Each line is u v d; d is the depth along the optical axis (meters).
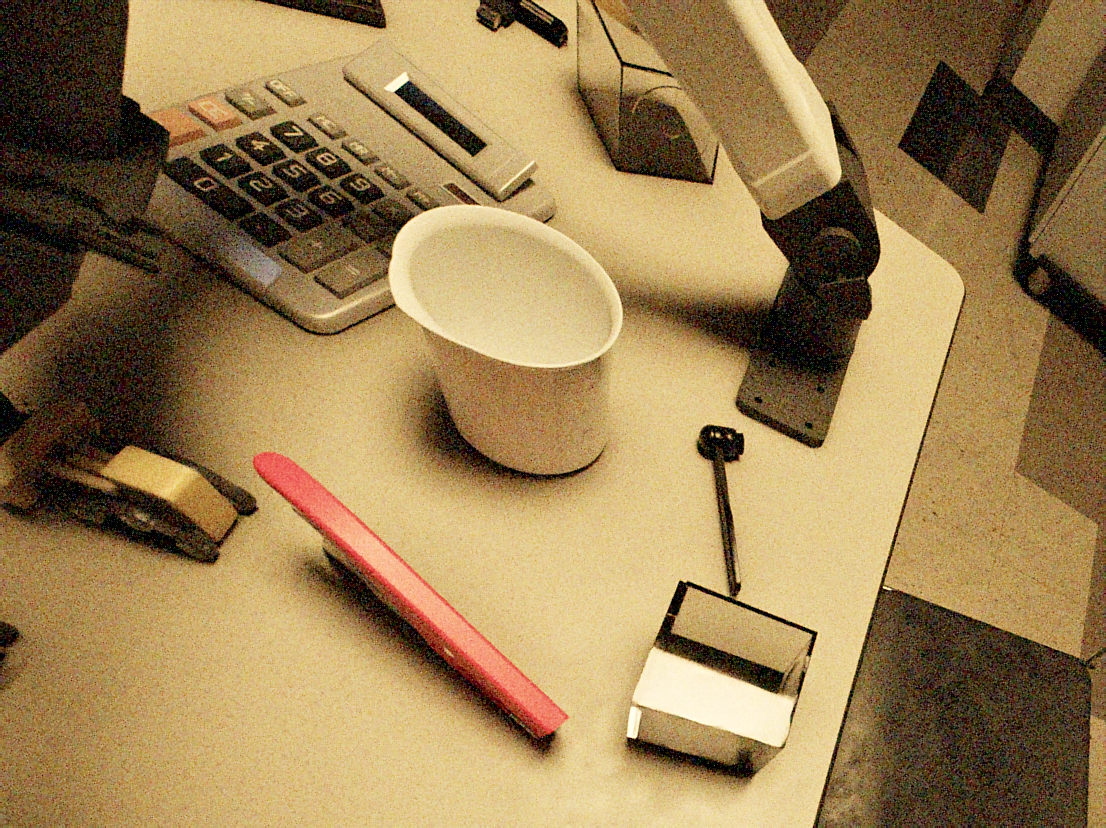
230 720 0.275
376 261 0.338
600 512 0.388
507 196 0.388
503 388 0.302
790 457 0.472
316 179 0.332
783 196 0.356
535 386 0.304
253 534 0.295
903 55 1.886
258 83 0.329
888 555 0.499
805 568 0.456
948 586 1.456
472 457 0.356
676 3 0.270
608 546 0.385
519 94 0.424
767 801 0.401
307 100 0.340
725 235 0.489
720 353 0.461
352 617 0.309
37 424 0.241
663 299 0.446
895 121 1.782
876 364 0.541
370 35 0.378
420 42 0.394
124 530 0.269
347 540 0.255
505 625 0.345
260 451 0.303
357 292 0.333
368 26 0.379
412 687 0.316
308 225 0.325
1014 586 1.568
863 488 0.501
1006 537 1.596
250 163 0.319
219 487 0.279
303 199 0.329
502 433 0.332
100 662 0.257
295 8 0.358
